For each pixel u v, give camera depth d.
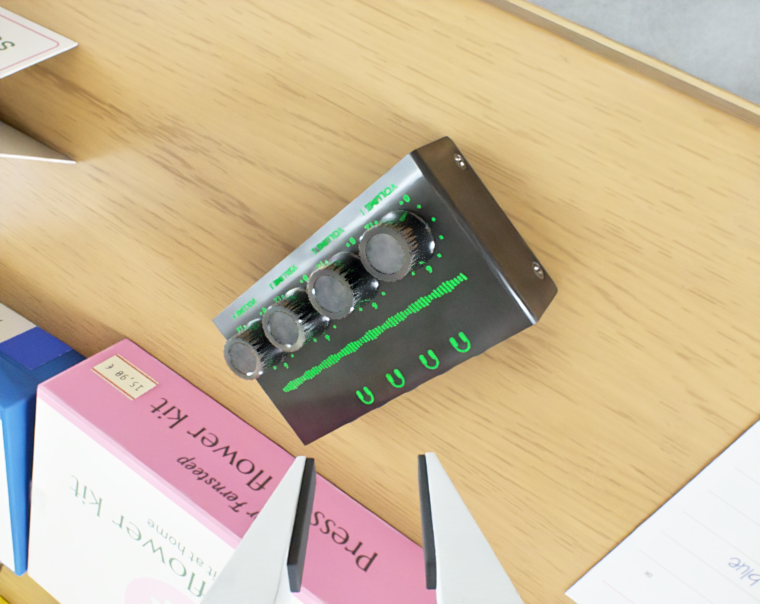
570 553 0.240
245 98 0.232
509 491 0.242
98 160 0.280
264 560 0.115
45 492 0.311
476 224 0.183
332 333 0.217
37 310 0.346
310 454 0.287
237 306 0.234
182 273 0.282
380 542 0.270
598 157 0.183
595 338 0.203
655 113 0.172
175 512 0.264
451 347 0.197
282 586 0.112
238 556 0.116
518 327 0.184
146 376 0.301
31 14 0.266
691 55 0.843
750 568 0.207
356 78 0.209
